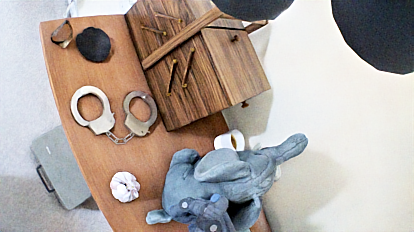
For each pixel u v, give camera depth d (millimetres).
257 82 522
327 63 522
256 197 405
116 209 398
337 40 490
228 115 737
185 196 421
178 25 448
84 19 452
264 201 748
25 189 768
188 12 427
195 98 470
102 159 411
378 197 509
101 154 413
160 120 544
